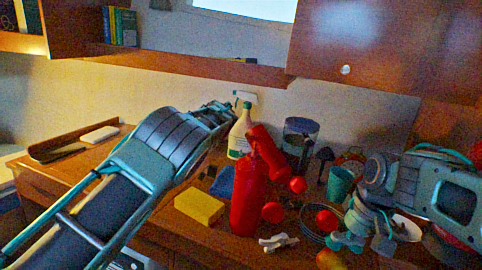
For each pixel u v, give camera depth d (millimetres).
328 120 1062
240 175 556
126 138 342
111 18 899
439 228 467
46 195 767
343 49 676
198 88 1093
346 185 743
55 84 1136
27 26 944
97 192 282
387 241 360
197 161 336
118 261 768
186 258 607
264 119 1091
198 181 803
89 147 921
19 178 798
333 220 641
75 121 1160
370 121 1044
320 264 523
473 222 214
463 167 272
